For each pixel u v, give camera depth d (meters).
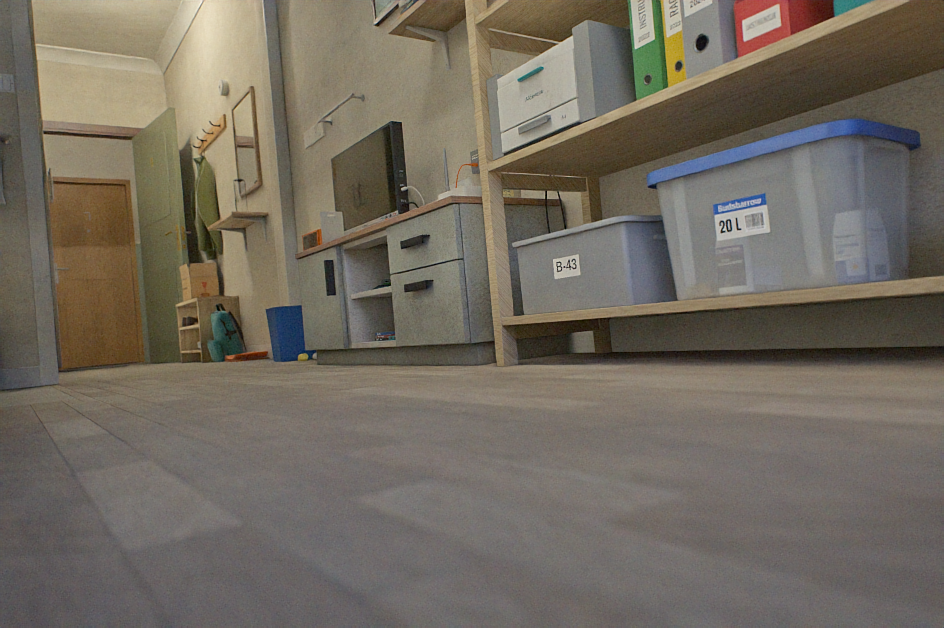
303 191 3.786
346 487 0.520
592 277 1.486
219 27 4.904
